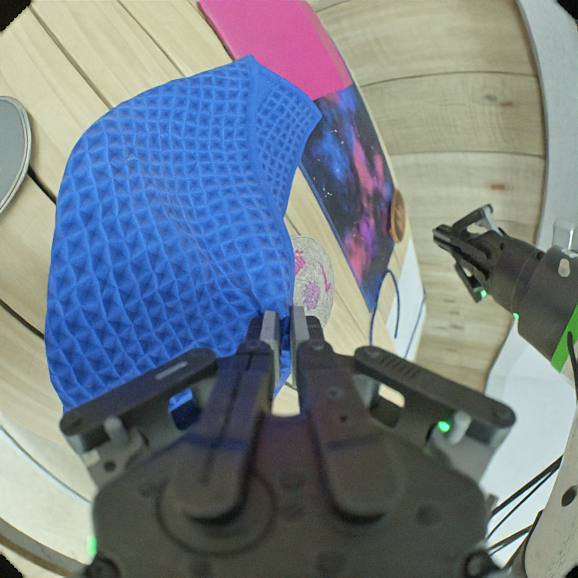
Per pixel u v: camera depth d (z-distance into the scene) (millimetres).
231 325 129
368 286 341
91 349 78
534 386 736
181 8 88
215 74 112
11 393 62
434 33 176
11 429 418
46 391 80
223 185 135
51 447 558
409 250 505
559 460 73
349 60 277
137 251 90
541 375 710
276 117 170
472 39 152
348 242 287
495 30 115
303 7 133
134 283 91
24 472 403
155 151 105
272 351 96
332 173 250
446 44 183
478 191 365
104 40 63
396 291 448
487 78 192
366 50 250
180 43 103
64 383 68
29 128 50
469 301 629
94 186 73
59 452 583
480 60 174
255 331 111
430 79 247
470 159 325
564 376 120
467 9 111
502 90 192
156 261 97
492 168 311
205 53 120
